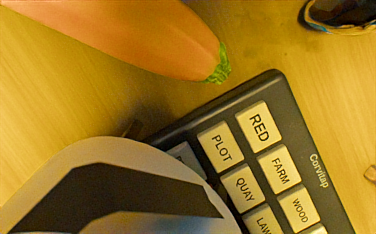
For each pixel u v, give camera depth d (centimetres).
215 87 20.7
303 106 22.0
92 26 14.7
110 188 6.4
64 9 14.3
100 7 14.4
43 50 18.5
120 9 14.6
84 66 19.1
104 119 20.2
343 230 23.1
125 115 20.3
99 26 14.7
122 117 20.3
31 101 19.2
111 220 7.7
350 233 23.3
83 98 19.6
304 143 20.9
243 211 21.1
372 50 21.6
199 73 16.8
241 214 21.6
